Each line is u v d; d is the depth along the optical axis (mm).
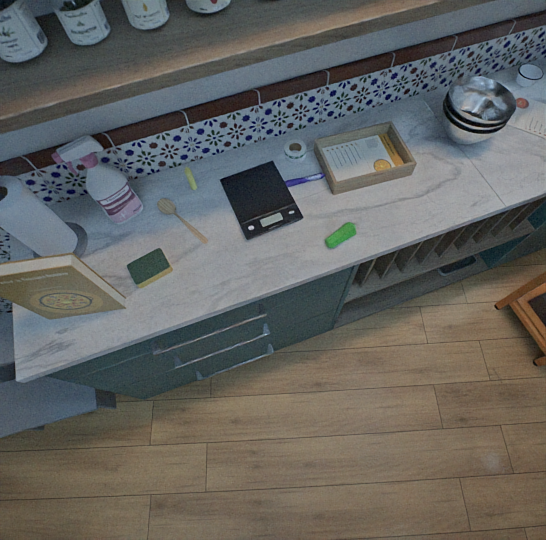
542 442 1510
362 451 1521
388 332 1738
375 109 1144
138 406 1630
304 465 1506
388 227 956
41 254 899
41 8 638
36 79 567
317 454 1523
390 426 1559
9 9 511
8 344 1262
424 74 1105
